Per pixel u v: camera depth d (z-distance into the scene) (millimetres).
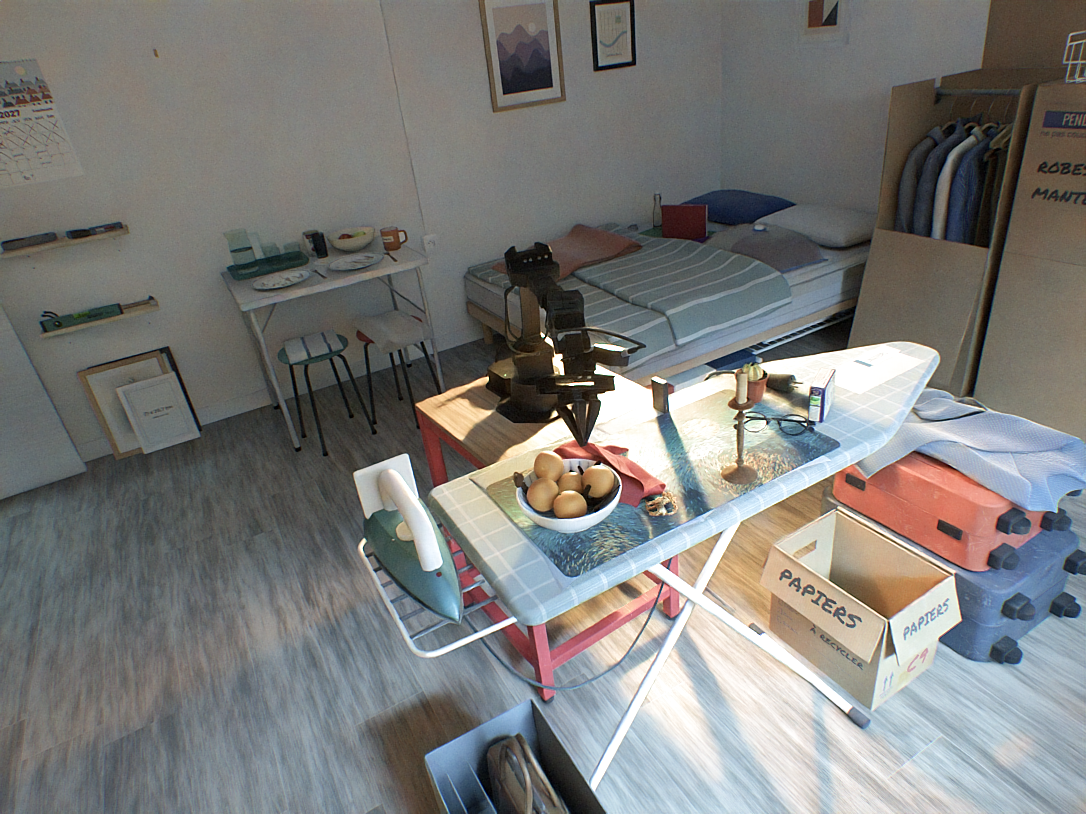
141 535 2672
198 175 3060
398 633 2078
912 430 1809
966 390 2921
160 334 3218
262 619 2193
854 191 3712
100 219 2940
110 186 2915
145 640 2166
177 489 2943
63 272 2943
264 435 3291
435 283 3810
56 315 2965
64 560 2582
